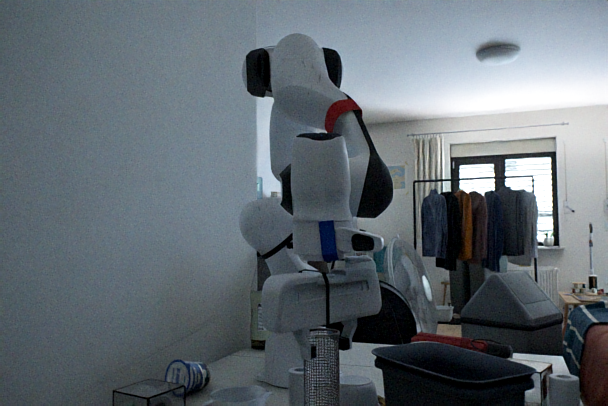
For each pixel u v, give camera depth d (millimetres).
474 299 2645
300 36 1026
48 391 884
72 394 932
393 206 7342
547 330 2538
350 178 777
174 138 1238
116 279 1043
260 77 1097
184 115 1279
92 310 981
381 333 1780
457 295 6222
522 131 6786
